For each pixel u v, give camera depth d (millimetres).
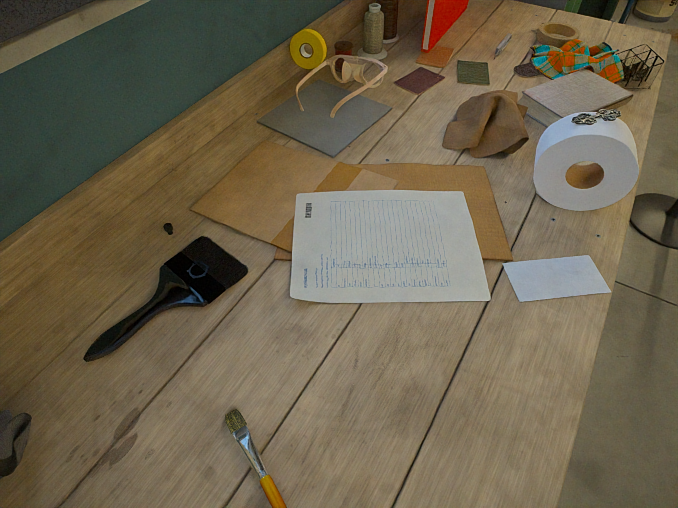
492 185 783
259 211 739
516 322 607
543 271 660
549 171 705
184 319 614
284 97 970
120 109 698
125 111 707
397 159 831
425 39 1070
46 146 618
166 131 767
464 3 1219
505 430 515
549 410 529
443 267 657
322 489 477
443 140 858
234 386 552
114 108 688
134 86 703
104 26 622
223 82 873
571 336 592
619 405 1401
